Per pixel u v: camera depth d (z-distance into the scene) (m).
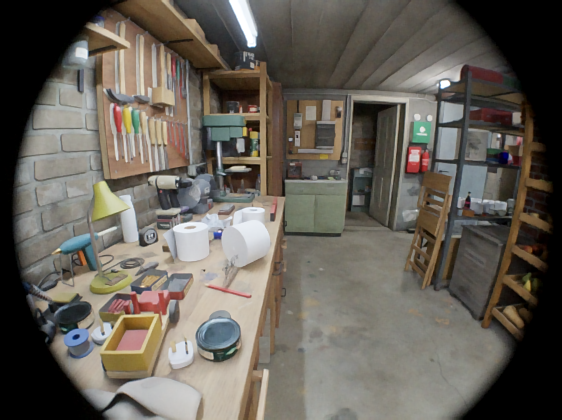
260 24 1.569
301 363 1.405
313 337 1.621
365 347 1.521
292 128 3.512
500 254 1.526
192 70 1.561
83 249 0.642
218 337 0.420
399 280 2.350
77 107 0.691
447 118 3.185
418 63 2.145
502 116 1.820
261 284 0.652
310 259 2.811
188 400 0.299
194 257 0.776
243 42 1.863
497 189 4.261
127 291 0.594
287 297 2.079
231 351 0.405
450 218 1.964
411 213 3.759
